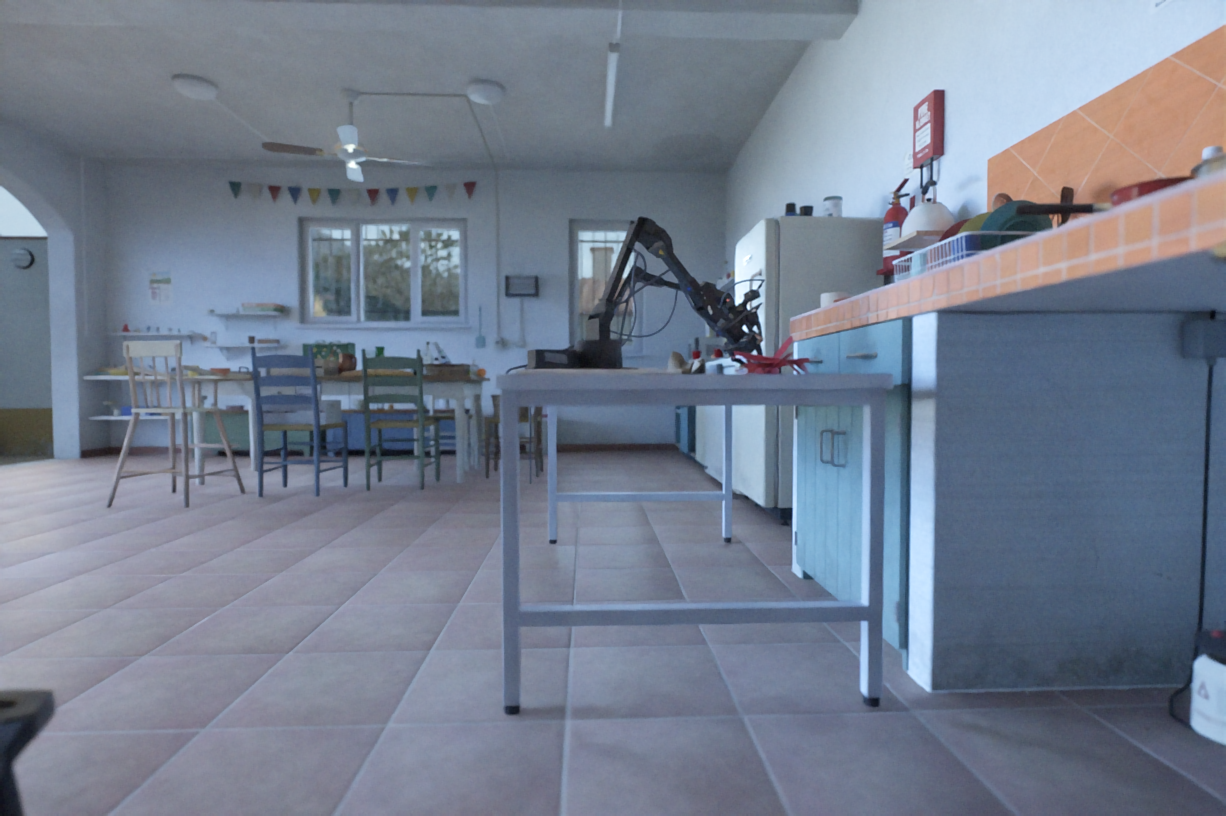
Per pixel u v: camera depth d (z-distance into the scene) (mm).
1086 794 1053
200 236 6522
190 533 2967
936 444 1391
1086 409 1404
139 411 3695
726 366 4035
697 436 5261
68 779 1099
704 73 4602
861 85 3429
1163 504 1418
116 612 1921
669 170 6660
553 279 6695
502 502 1300
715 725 1273
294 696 1396
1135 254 859
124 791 1066
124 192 6475
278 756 1168
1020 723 1276
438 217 6625
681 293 6759
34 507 3624
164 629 1785
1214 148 1424
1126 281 998
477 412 5238
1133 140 1714
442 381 4495
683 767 1132
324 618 1868
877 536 1332
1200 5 1534
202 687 1438
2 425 6492
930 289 1373
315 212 6565
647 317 6751
